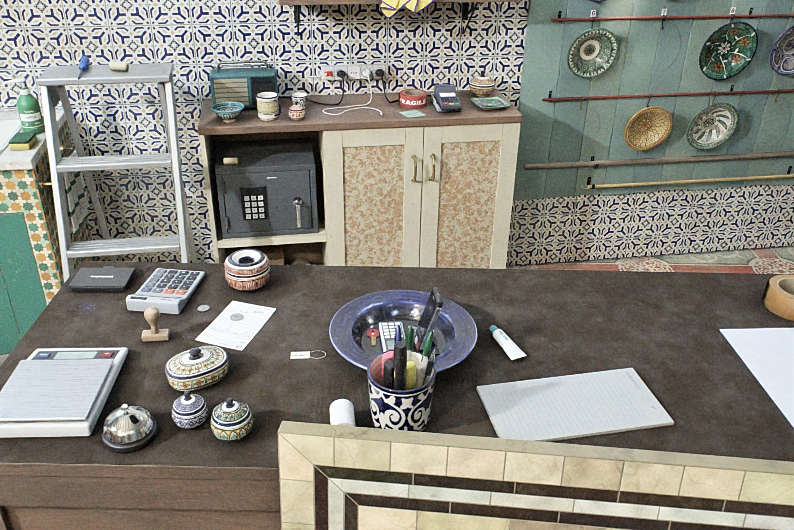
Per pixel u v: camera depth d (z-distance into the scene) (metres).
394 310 1.486
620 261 3.677
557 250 3.620
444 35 3.010
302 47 2.941
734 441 1.215
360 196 2.937
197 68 2.917
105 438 1.170
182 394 1.296
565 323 1.505
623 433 1.228
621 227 3.614
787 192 3.674
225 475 1.159
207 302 1.552
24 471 1.159
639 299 1.589
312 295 1.582
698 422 1.254
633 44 3.140
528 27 3.030
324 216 3.046
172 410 1.211
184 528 1.238
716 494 1.057
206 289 1.596
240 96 2.829
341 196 2.915
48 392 1.234
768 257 3.739
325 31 2.925
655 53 3.176
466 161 2.937
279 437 1.092
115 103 2.930
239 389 1.310
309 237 3.002
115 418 1.172
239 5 2.825
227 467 1.151
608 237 3.631
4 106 2.867
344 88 3.050
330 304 1.553
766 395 1.318
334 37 2.942
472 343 1.362
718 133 3.382
